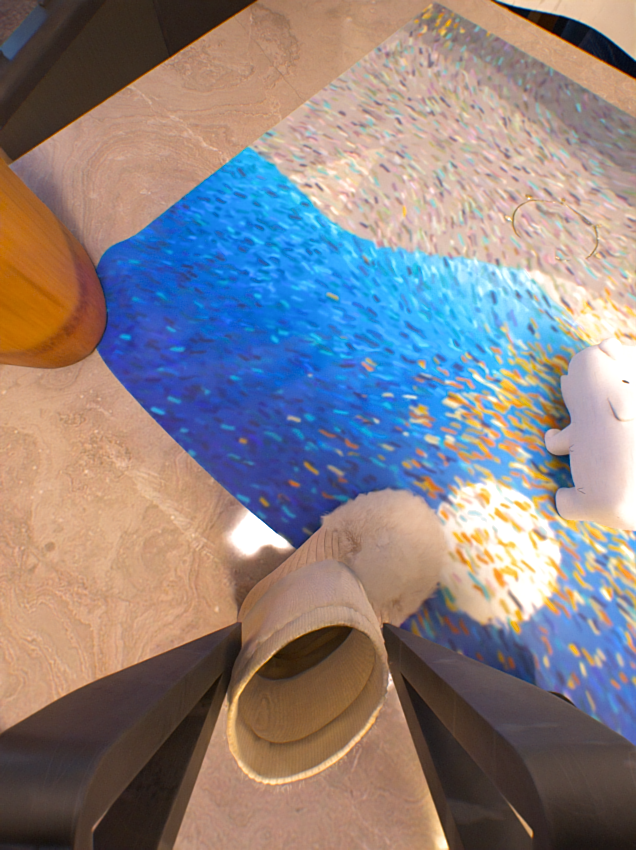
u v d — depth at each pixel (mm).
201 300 249
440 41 325
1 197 163
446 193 277
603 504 176
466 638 194
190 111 298
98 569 202
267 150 287
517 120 299
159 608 197
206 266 256
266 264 257
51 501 212
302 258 259
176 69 312
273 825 172
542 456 222
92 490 214
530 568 204
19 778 50
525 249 260
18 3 1549
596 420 185
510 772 55
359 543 173
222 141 290
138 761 62
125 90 304
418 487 216
